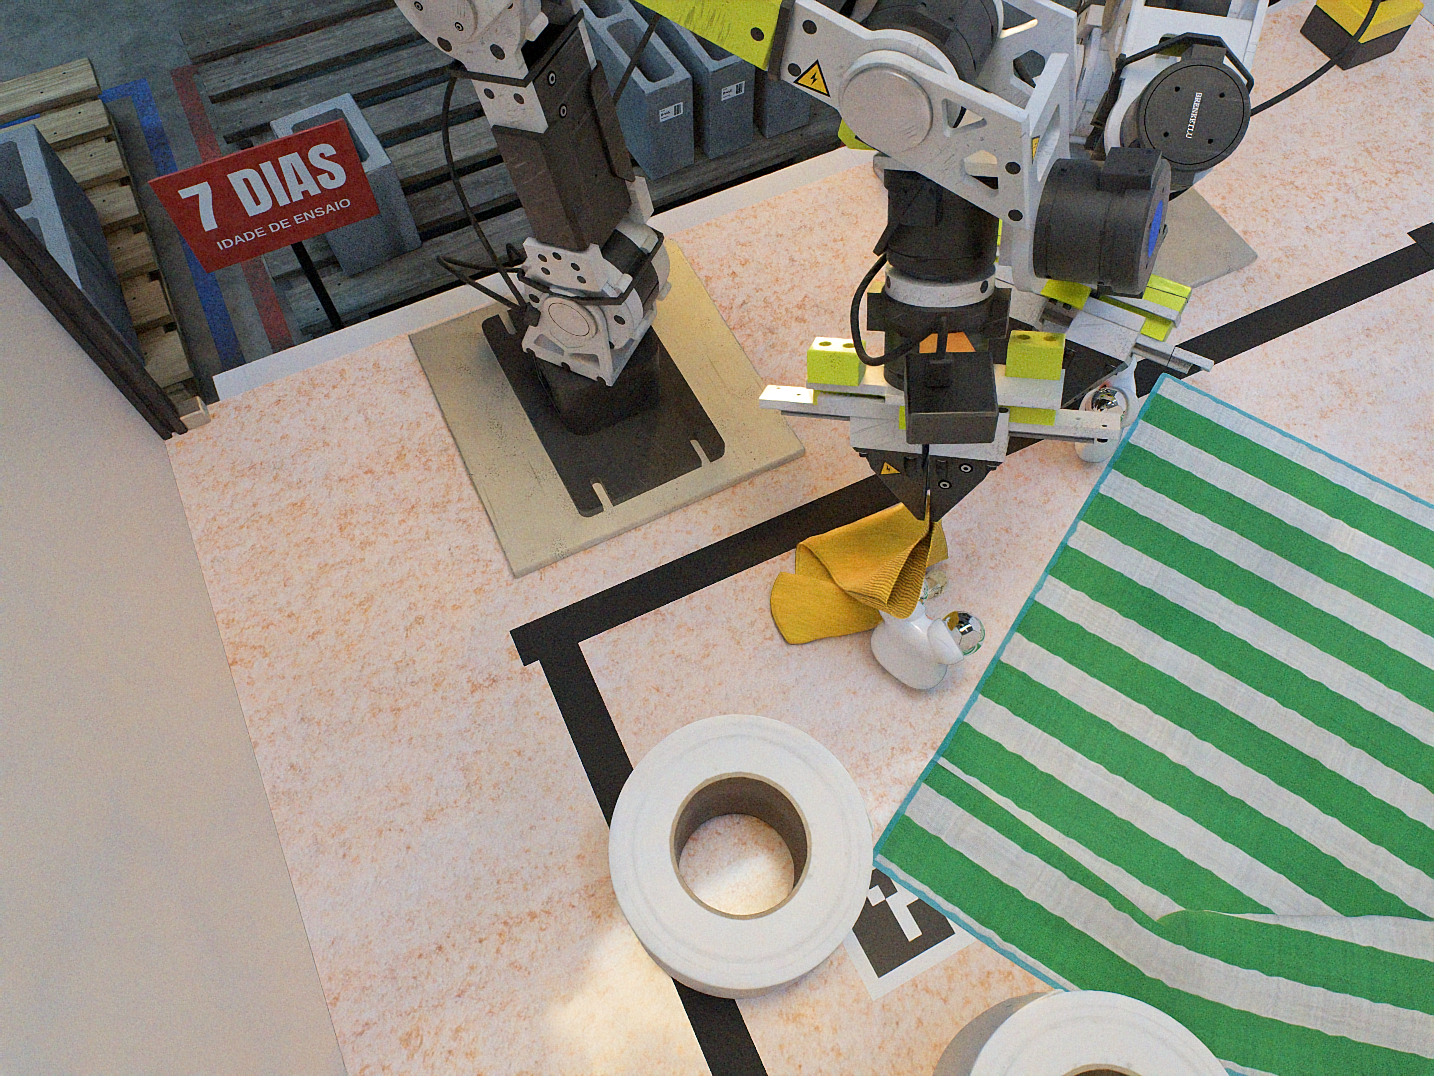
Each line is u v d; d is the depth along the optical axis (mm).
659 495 809
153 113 2157
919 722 737
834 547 788
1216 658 757
